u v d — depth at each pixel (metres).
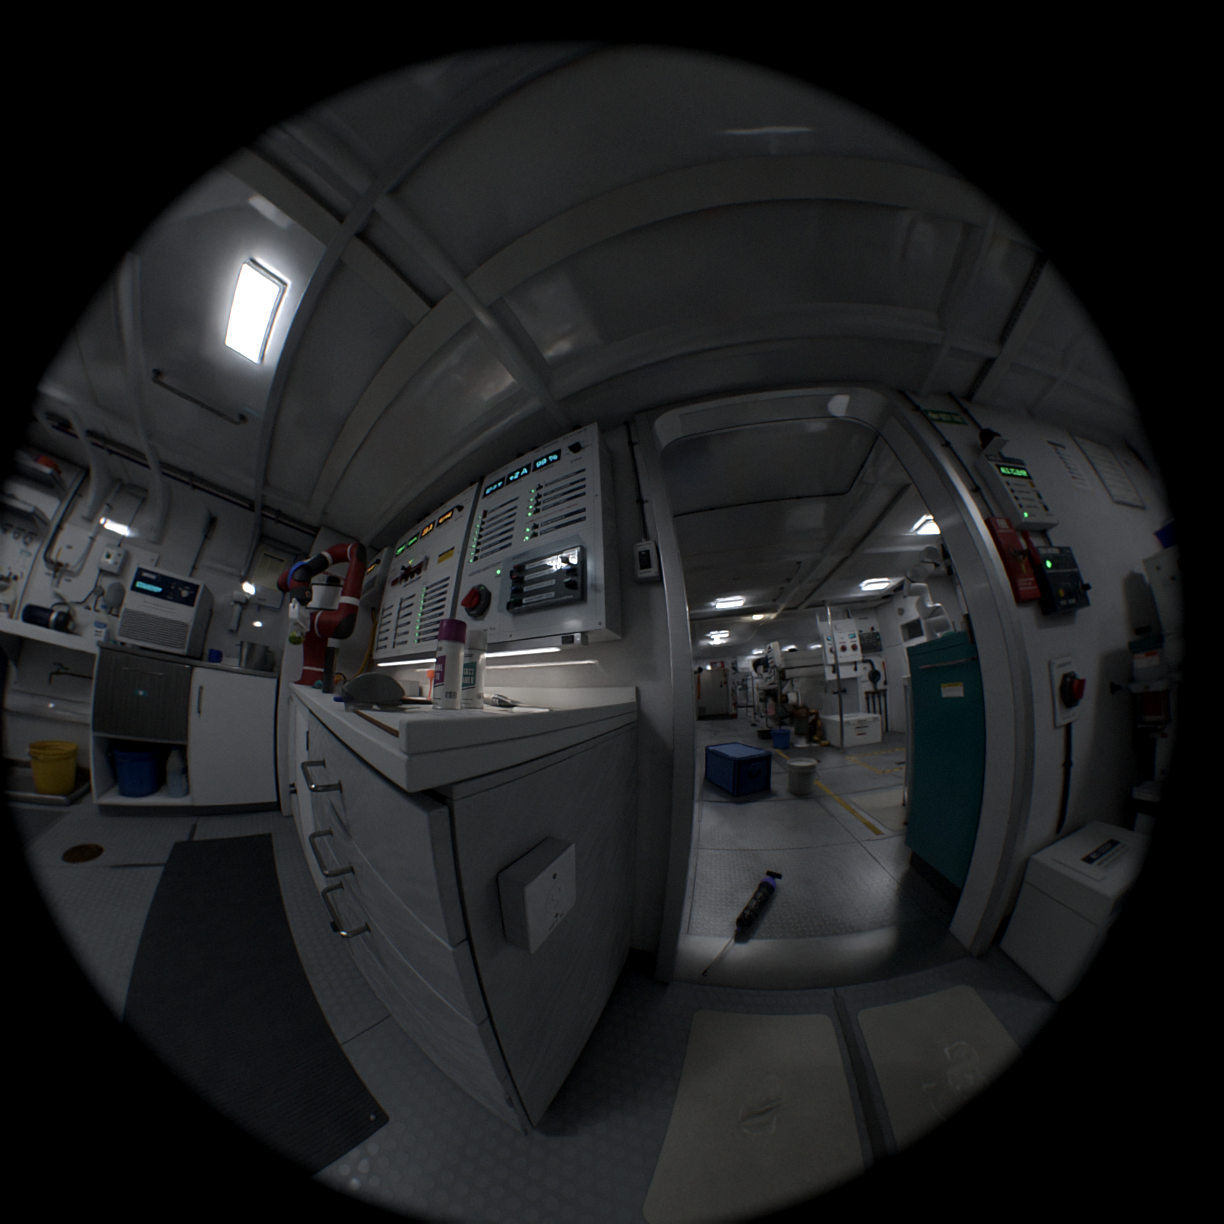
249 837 0.436
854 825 0.787
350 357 0.359
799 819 1.061
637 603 0.659
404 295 0.240
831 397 0.455
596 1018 0.220
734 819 1.277
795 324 0.289
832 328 0.245
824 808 1.074
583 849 0.290
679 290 0.308
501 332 0.423
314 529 1.128
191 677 0.434
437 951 0.103
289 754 0.813
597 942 0.284
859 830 0.729
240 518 0.756
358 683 0.269
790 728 3.055
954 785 0.282
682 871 0.433
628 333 0.461
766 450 0.824
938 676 0.435
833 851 0.680
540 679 0.749
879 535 1.132
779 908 0.503
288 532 1.082
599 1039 0.185
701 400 0.646
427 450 0.853
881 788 0.999
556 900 0.167
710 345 0.444
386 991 0.148
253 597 0.995
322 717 0.253
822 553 1.522
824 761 1.879
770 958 0.319
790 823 1.052
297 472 0.700
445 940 0.101
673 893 0.424
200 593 0.511
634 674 0.626
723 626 3.862
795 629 3.974
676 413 0.706
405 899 0.127
